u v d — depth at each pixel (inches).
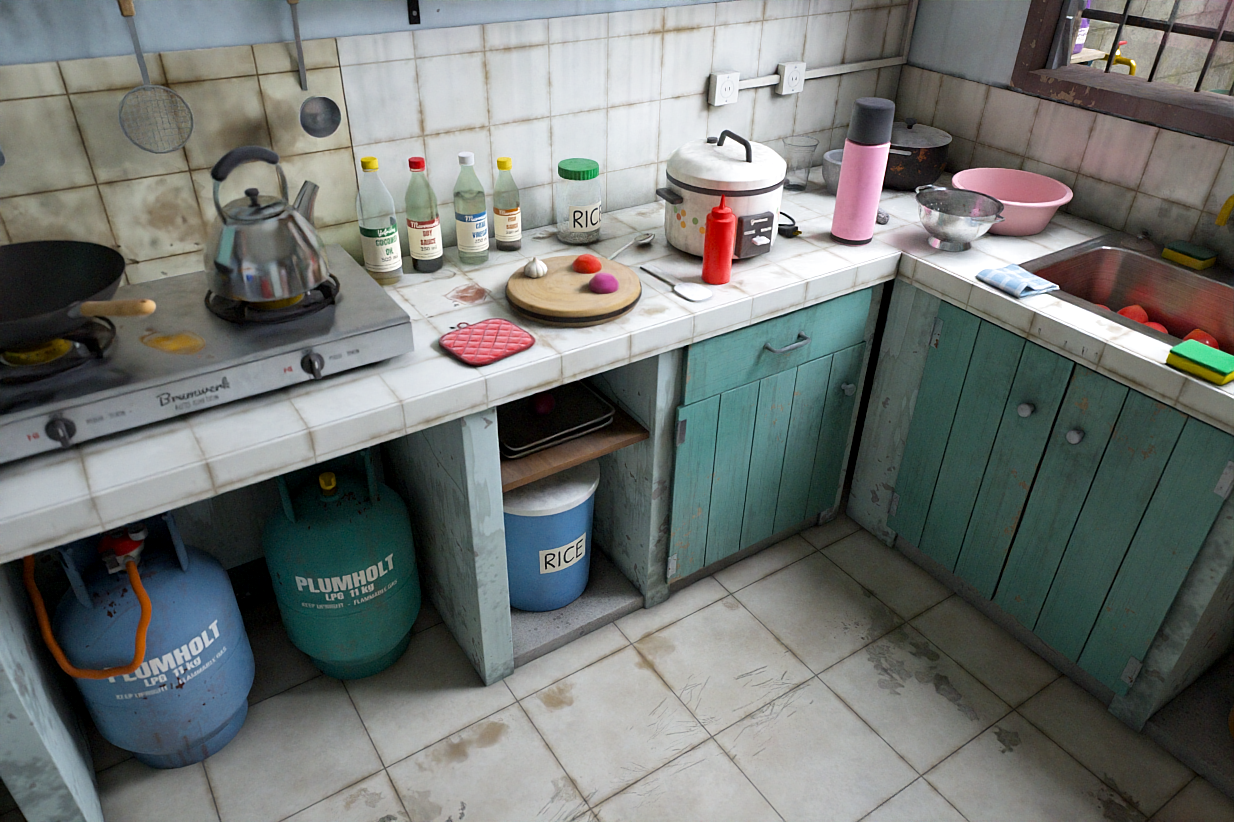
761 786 69.25
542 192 80.13
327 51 64.40
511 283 68.25
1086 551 72.19
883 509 91.81
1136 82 82.94
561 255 76.44
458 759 70.70
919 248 79.26
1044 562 75.96
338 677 77.02
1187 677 74.48
